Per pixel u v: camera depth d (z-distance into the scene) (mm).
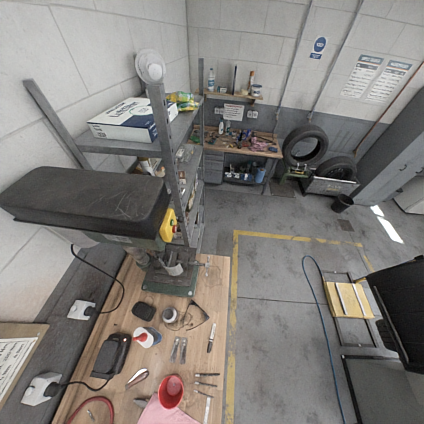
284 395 1223
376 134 2238
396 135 2001
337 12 1379
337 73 1751
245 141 2279
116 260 908
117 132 530
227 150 2109
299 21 1463
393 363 1193
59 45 452
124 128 515
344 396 1225
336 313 1574
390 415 945
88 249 688
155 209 366
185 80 1793
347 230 2405
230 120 2341
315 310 1662
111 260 861
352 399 1207
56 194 355
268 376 1300
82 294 670
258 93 1881
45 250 497
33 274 464
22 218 369
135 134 527
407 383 895
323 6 1362
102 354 632
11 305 409
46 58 424
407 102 1868
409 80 1683
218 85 1994
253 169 2753
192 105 767
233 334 1491
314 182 2532
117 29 672
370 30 1439
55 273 538
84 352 665
